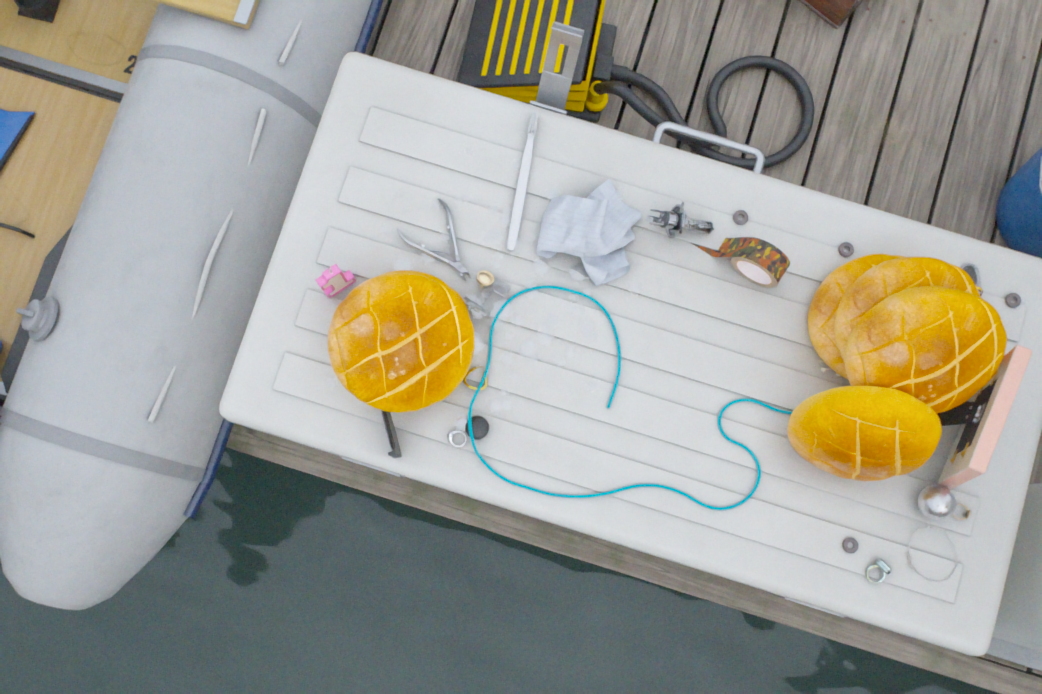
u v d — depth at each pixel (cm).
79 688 209.6
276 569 213.3
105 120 177.9
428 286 106.8
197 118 144.7
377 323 105.6
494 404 116.9
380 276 107.4
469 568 213.7
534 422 116.6
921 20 183.7
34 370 141.9
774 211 120.4
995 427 101.8
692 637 212.0
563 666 211.0
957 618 113.9
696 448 116.1
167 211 142.9
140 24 180.4
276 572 213.2
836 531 114.9
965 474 104.9
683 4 183.8
